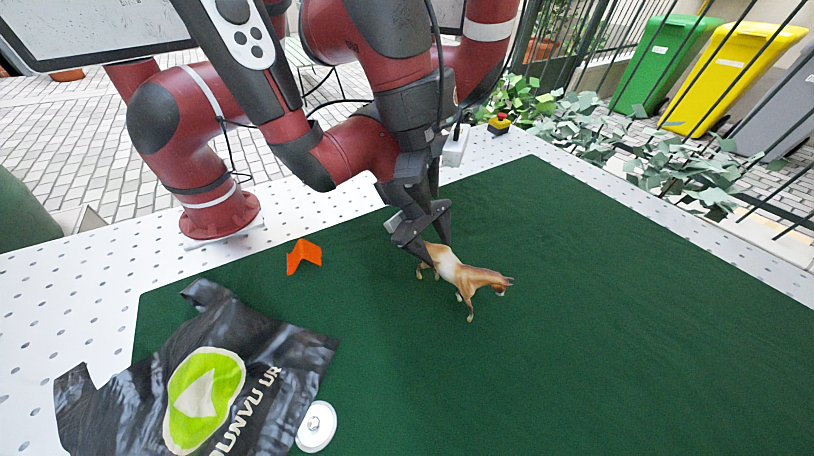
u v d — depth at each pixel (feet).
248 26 0.945
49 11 1.301
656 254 2.308
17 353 1.659
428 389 1.549
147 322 1.806
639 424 1.450
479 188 2.944
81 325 1.789
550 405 1.504
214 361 1.473
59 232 4.498
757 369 1.661
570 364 1.660
